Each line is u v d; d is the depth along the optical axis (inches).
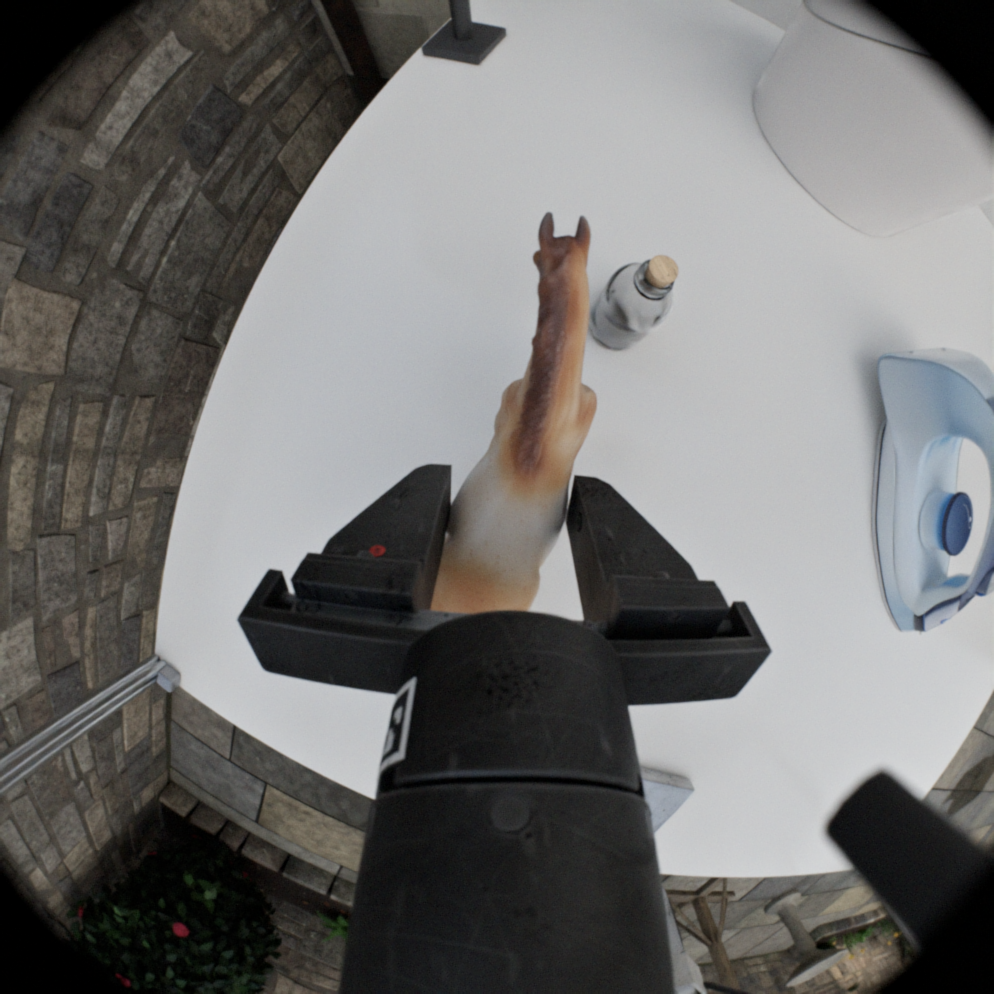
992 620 11.11
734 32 8.09
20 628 20.93
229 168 25.77
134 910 25.80
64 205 13.07
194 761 54.91
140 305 25.71
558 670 2.86
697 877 55.51
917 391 7.85
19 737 19.63
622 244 10.00
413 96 9.37
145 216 20.83
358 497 11.17
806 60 5.10
